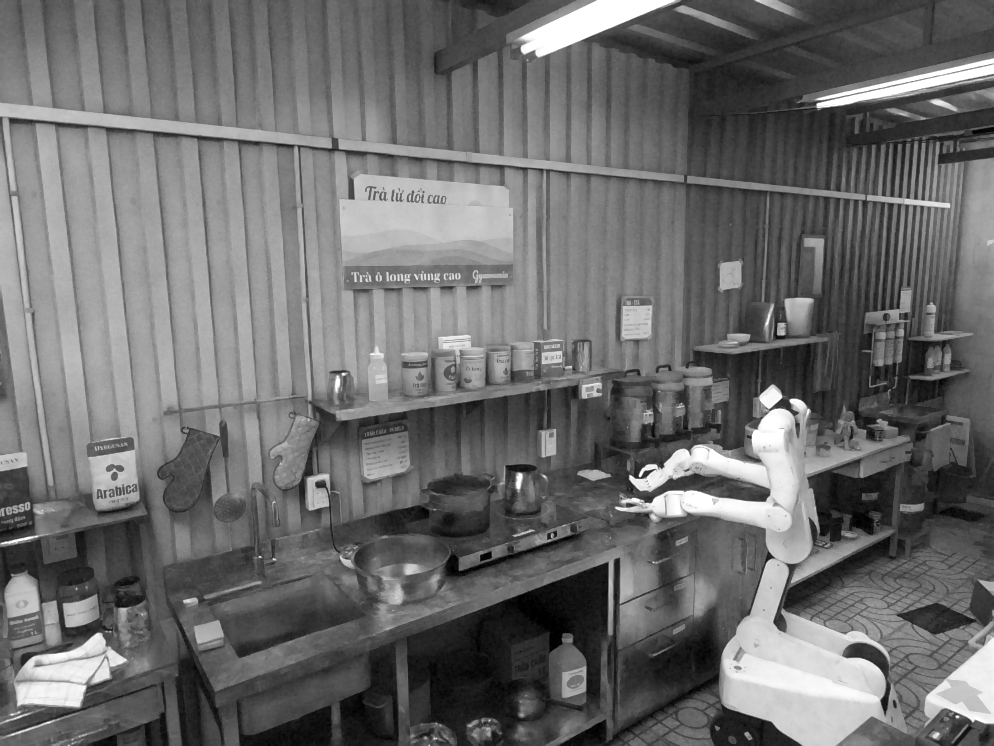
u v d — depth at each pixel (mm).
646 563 2582
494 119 2743
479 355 2525
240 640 2169
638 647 2615
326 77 2316
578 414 3223
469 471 2853
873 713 2299
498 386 2602
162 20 2009
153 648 1840
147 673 1738
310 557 2413
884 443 4003
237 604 2150
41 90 1841
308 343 2357
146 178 2014
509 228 2819
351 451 2518
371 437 2552
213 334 2191
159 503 2165
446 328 2726
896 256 4915
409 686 2433
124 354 2036
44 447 1930
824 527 4121
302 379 2396
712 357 3788
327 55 2299
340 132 2348
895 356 4883
